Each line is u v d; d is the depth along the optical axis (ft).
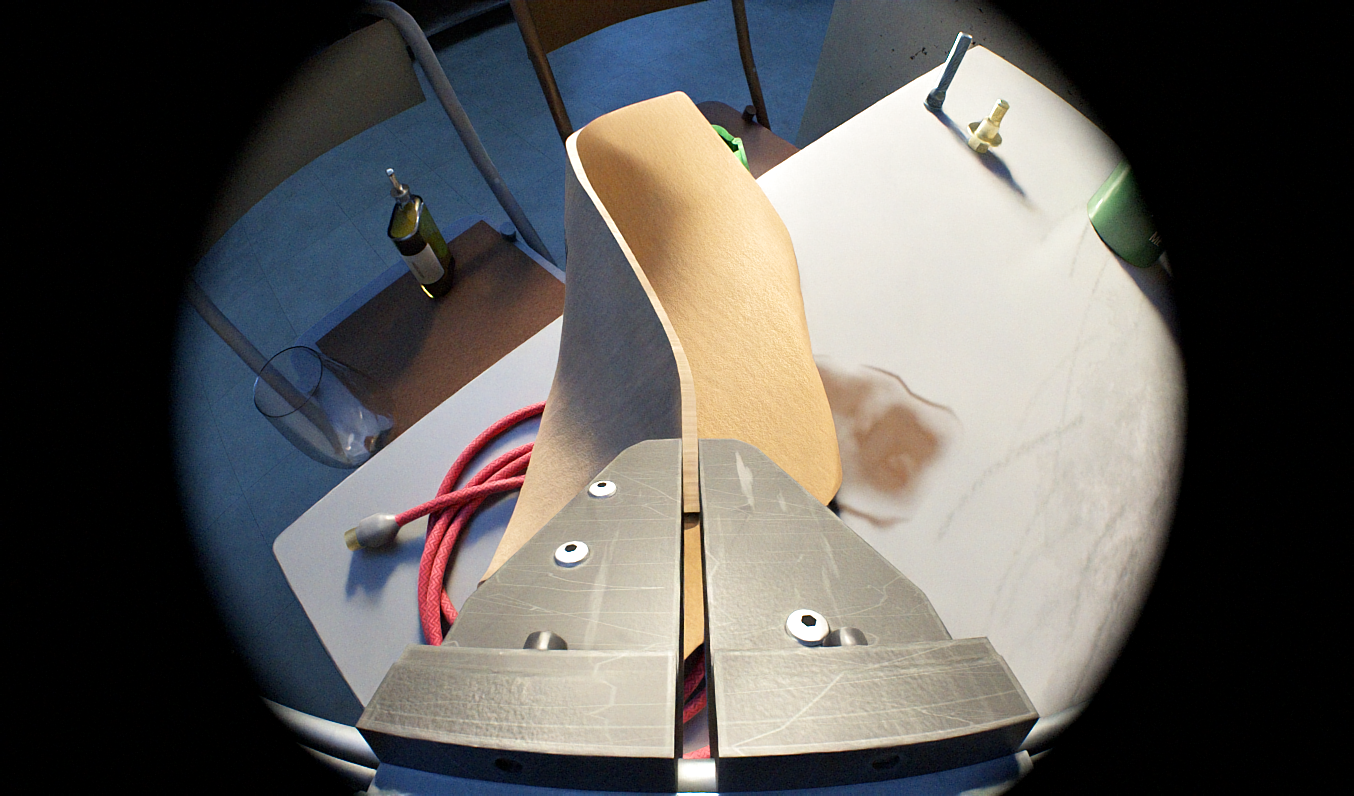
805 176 1.076
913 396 0.828
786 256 0.865
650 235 0.724
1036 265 1.001
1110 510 0.745
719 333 0.728
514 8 1.589
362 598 0.635
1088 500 0.753
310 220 4.104
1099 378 0.871
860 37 2.457
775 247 0.842
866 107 2.754
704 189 0.795
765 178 1.064
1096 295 0.977
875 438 0.784
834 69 2.725
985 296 0.945
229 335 1.409
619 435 0.491
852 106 2.819
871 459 0.768
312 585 0.636
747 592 0.222
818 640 0.190
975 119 1.264
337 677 2.494
